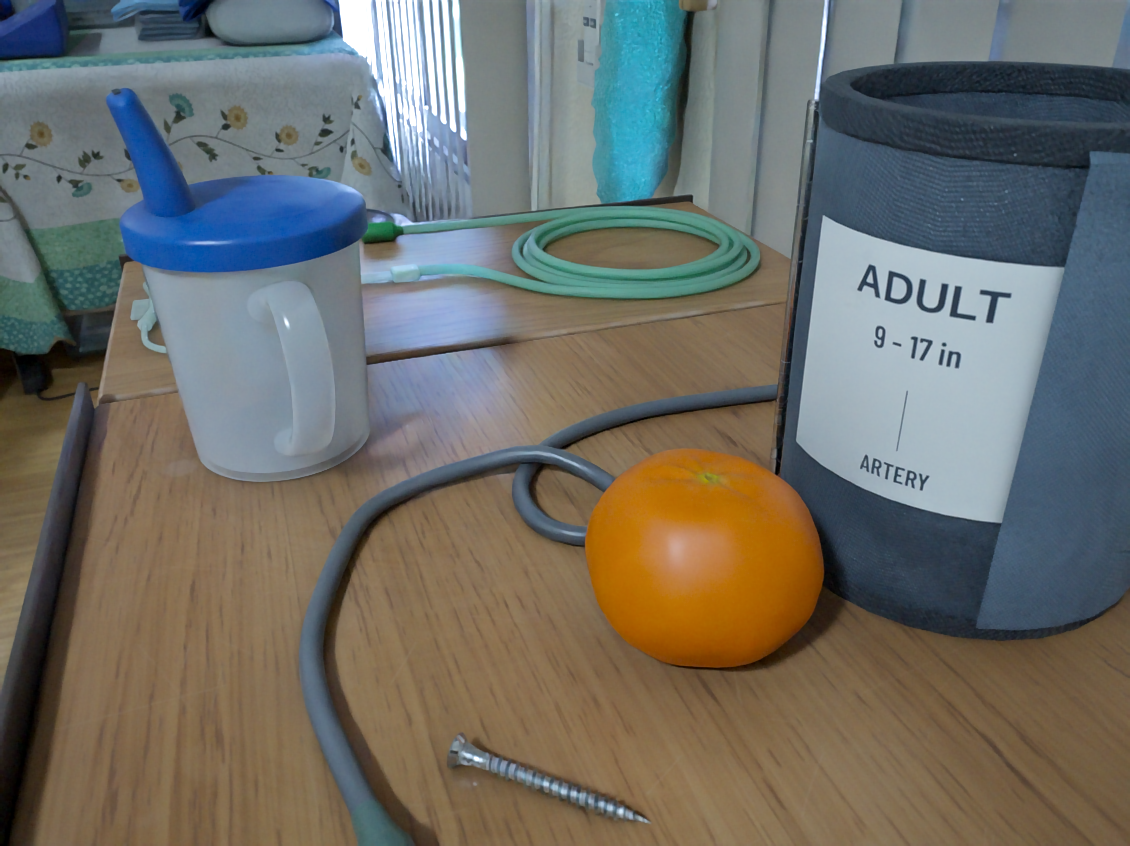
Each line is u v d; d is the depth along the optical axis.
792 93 0.644
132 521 0.323
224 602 0.284
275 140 2.196
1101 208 0.206
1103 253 0.210
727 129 0.738
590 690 0.250
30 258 2.063
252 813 0.217
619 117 0.897
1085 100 0.281
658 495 0.240
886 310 0.239
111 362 0.440
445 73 1.624
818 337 0.265
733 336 0.460
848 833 0.211
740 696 0.248
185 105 2.100
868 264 0.240
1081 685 0.250
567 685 0.252
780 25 0.649
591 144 1.195
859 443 0.259
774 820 0.214
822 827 0.212
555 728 0.239
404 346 0.453
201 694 0.250
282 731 0.239
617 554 0.240
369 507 0.318
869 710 0.243
